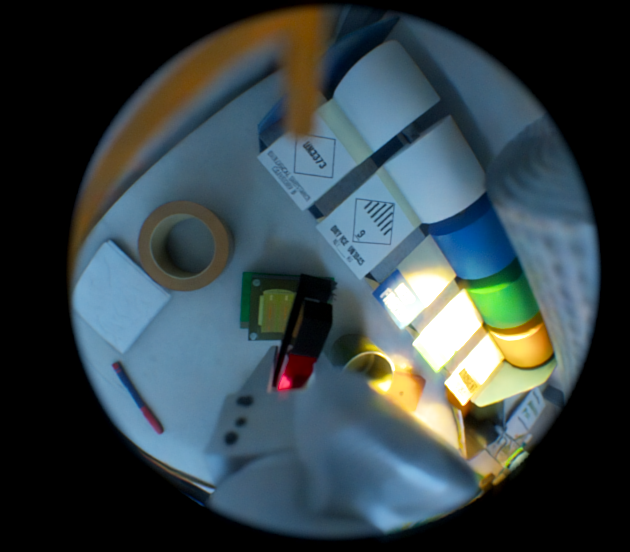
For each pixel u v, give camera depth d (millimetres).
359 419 58
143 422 320
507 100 239
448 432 491
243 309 333
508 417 550
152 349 314
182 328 322
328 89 277
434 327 345
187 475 350
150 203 289
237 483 75
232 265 329
